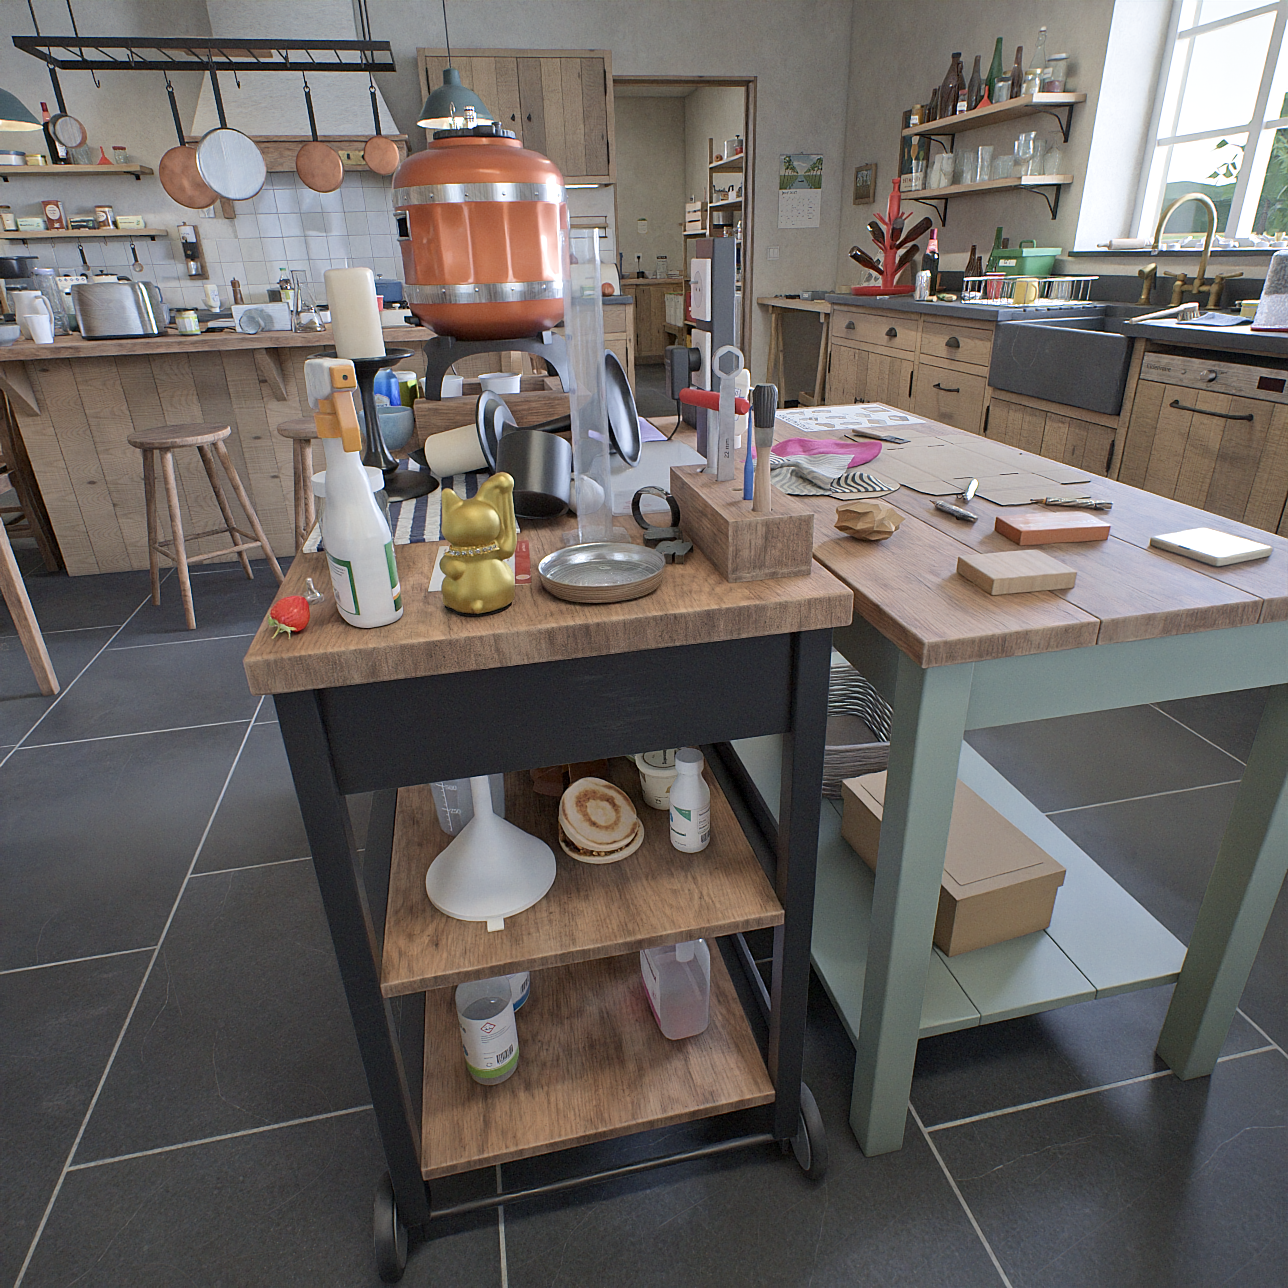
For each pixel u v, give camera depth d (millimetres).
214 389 3319
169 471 2814
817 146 5595
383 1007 885
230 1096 1285
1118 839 1771
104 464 3344
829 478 1318
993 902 1256
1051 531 1064
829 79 5449
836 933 1334
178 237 5051
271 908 1657
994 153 4125
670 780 1106
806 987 1009
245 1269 1063
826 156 5632
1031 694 913
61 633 2945
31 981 1504
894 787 947
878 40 5052
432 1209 1059
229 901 1679
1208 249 2948
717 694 828
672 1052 1136
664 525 991
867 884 1434
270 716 2360
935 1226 1085
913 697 879
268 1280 1050
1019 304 3355
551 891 994
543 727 801
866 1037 1112
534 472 951
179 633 2914
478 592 740
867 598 932
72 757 2193
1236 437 2335
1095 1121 1207
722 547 818
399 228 1433
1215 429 2397
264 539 3063
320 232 5186
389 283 5132
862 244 5535
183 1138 1225
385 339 3106
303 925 1612
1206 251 2952
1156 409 2593
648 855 1048
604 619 744
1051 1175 1140
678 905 966
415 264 1368
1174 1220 1083
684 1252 1066
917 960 1023
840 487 1333
